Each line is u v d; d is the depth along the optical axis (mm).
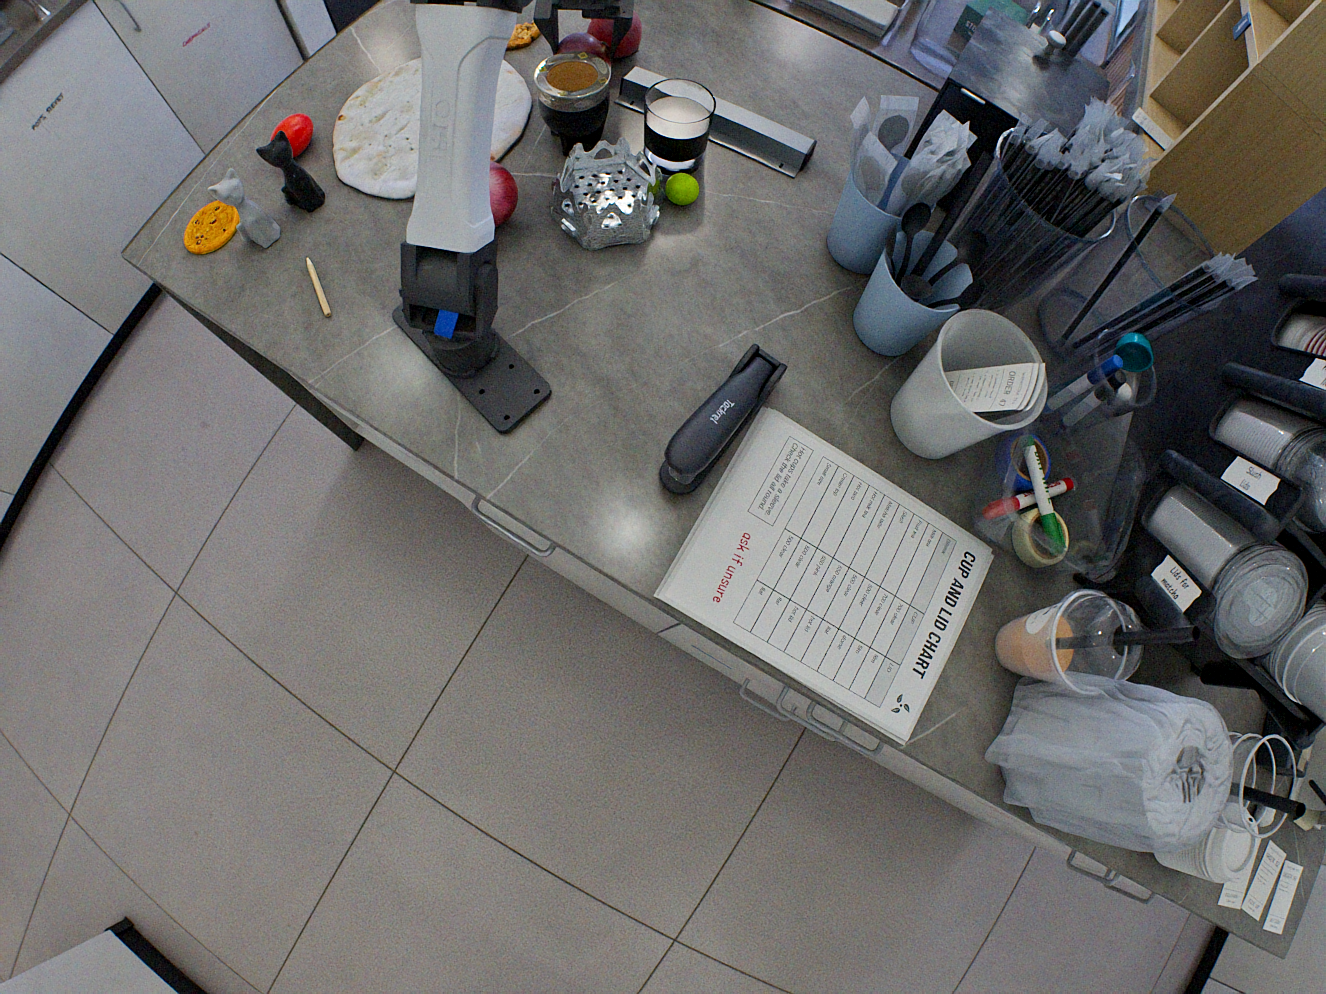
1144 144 753
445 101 381
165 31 1013
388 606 1440
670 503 595
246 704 1364
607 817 1376
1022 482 595
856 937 1342
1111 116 1028
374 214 643
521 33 701
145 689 1344
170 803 1290
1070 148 429
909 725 560
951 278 564
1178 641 374
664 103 620
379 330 613
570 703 1424
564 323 626
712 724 1434
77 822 1244
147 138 1171
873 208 544
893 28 788
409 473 1508
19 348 1137
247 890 1265
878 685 568
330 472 1495
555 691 1428
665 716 1432
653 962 1307
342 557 1455
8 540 1382
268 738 1352
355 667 1405
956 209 500
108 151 1088
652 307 635
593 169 650
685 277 646
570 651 1448
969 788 557
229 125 1386
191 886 1249
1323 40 372
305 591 1432
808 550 590
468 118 391
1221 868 453
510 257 639
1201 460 477
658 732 1423
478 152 424
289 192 611
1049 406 626
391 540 1472
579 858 1351
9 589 1354
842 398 628
